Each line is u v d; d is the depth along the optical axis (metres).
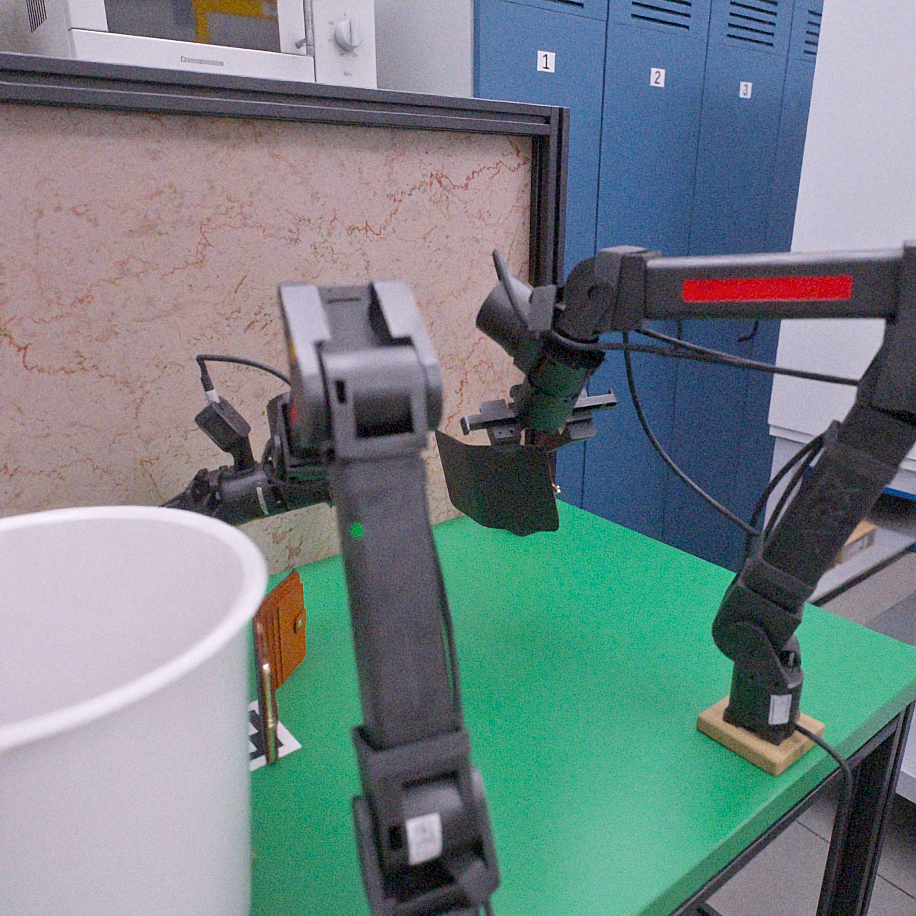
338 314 0.510
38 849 0.368
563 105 1.356
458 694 0.560
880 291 0.546
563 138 1.103
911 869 1.511
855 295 0.554
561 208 1.135
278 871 0.575
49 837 0.368
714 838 0.604
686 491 1.914
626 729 0.728
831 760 0.709
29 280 0.768
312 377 0.444
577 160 1.409
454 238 1.077
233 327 0.912
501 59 1.252
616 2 1.369
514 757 0.692
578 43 1.341
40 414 0.806
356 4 1.190
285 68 1.149
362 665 0.461
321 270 0.964
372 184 0.977
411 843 0.444
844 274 0.554
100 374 0.833
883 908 1.428
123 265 0.819
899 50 1.198
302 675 0.813
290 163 0.904
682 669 0.821
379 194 0.987
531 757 0.692
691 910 0.623
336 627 0.904
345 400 0.454
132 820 0.394
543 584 1.004
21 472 0.809
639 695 0.778
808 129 1.336
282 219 0.915
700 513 1.981
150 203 0.820
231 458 0.953
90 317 0.812
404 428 0.470
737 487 2.061
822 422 1.422
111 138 0.781
